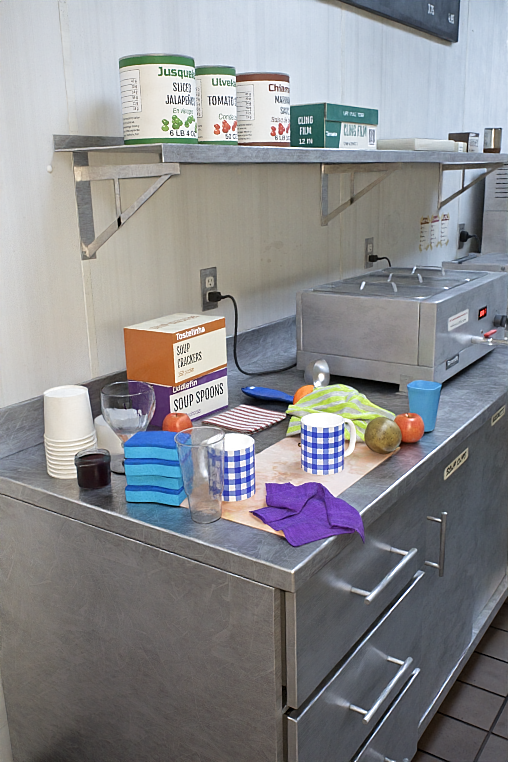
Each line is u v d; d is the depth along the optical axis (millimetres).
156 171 1462
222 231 2027
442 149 2531
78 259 1612
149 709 1293
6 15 1385
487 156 2883
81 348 1654
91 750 1433
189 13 1799
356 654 1288
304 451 1354
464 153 2666
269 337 2240
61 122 1524
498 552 2239
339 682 1242
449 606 1811
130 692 1313
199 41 1843
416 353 1802
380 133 2747
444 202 3316
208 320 1675
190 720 1235
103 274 1679
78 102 1554
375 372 1879
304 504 1205
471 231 3751
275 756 1138
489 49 3609
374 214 2797
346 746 1307
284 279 2326
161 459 1227
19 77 1426
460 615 1904
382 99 2723
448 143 2572
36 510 1343
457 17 3136
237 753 1187
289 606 1078
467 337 1967
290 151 1711
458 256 3640
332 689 1222
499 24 3681
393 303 1805
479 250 3580
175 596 1181
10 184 1442
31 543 1378
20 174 1458
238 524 1168
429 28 2914
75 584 1330
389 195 2885
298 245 2369
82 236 1607
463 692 2085
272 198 2209
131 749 1354
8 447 1484
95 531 1259
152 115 1489
